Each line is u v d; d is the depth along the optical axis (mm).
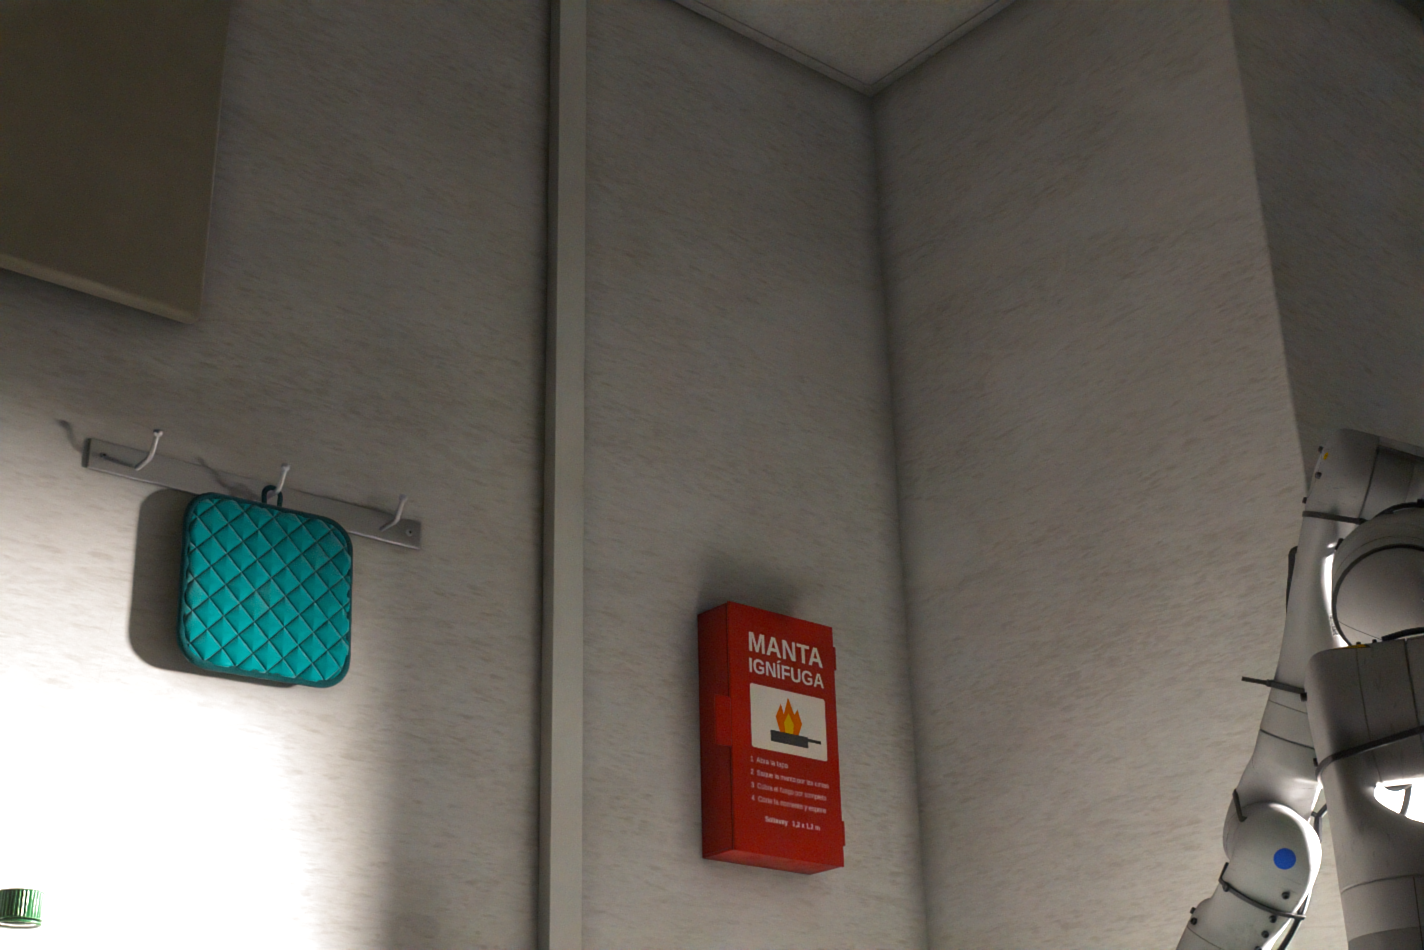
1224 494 2195
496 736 2073
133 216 1952
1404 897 1141
